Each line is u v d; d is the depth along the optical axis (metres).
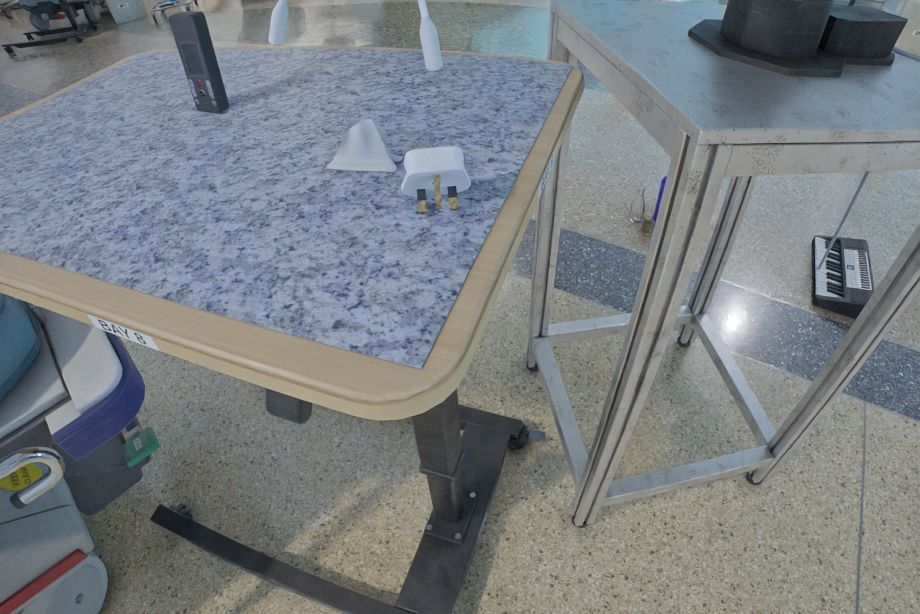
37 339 0.635
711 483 1.137
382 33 3.554
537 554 1.041
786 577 0.967
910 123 0.464
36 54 4.082
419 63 0.603
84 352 0.643
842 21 0.568
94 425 0.592
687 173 0.466
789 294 1.573
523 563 1.028
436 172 0.348
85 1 4.735
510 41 3.327
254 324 0.303
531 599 0.974
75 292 0.328
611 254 1.716
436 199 0.349
